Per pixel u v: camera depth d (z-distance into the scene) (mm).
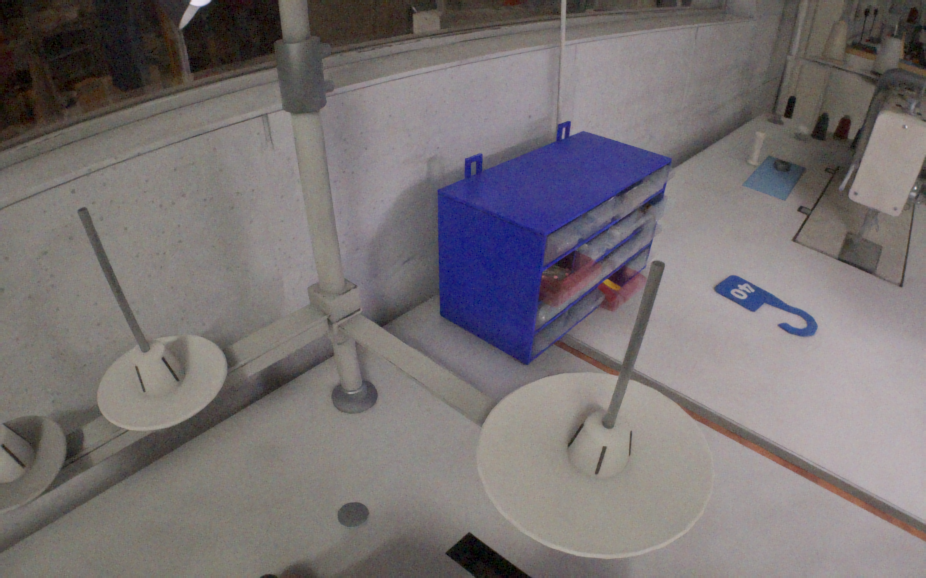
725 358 545
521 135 617
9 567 314
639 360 545
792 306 619
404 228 544
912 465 411
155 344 309
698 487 261
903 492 388
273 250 437
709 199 859
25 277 288
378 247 529
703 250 724
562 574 346
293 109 302
